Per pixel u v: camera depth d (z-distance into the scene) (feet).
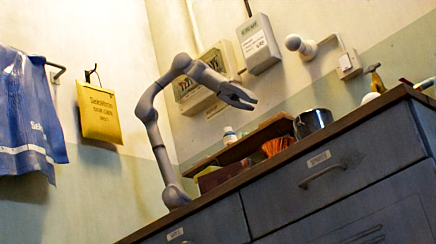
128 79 8.484
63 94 7.423
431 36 6.254
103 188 7.199
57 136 6.723
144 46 9.117
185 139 8.428
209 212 5.751
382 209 4.570
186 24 8.883
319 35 7.246
